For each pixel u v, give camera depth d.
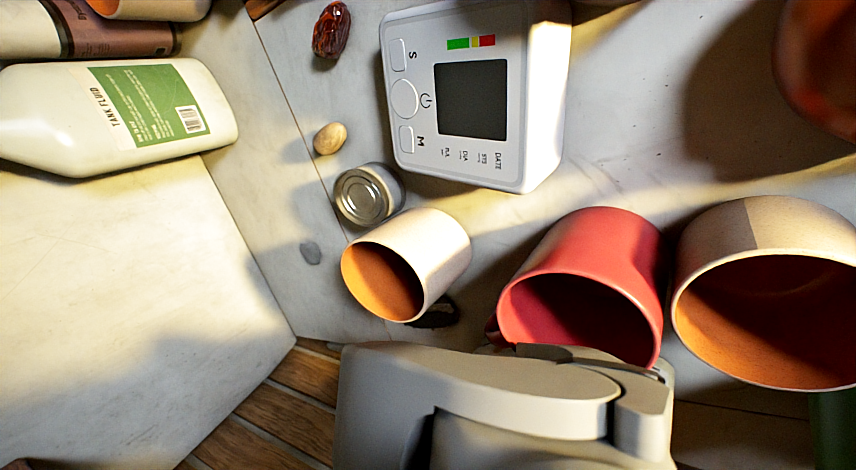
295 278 0.502
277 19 0.329
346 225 0.403
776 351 0.195
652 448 0.090
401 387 0.125
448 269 0.291
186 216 0.471
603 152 0.244
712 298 0.239
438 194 0.325
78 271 0.387
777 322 0.214
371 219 0.342
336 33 0.286
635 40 0.210
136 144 0.343
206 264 0.485
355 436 0.144
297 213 0.437
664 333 0.276
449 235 0.302
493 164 0.228
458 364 0.126
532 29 0.180
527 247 0.303
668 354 0.282
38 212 0.368
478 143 0.231
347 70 0.316
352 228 0.400
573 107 0.241
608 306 0.272
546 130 0.211
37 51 0.324
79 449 0.376
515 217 0.297
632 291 0.178
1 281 0.345
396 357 0.131
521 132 0.206
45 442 0.358
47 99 0.299
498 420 0.102
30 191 0.364
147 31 0.378
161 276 0.444
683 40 0.199
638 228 0.232
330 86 0.332
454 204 0.321
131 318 0.418
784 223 0.170
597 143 0.243
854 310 0.186
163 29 0.388
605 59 0.221
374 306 0.317
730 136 0.207
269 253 0.508
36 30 0.314
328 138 0.327
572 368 0.129
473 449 0.095
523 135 0.206
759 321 0.219
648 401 0.101
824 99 0.153
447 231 0.303
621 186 0.247
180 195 0.467
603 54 0.220
